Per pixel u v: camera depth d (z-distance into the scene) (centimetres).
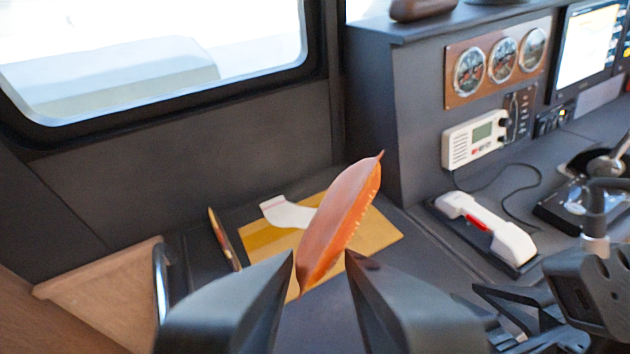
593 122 80.4
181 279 50.0
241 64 146.2
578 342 18.0
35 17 361.9
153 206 55.7
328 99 62.5
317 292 46.6
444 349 6.1
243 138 57.3
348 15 242.5
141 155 49.1
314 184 69.3
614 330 14.4
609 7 67.5
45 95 95.6
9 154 40.0
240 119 54.6
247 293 8.1
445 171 61.9
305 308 44.6
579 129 78.2
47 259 51.0
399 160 54.4
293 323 42.9
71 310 58.6
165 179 53.8
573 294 16.0
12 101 38.5
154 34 166.9
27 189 43.4
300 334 41.5
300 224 58.2
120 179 49.6
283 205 63.7
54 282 52.4
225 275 50.8
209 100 51.6
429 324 6.4
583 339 18.2
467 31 51.4
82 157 44.7
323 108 63.2
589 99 81.6
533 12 58.1
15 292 48.2
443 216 54.7
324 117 64.7
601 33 69.8
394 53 45.7
